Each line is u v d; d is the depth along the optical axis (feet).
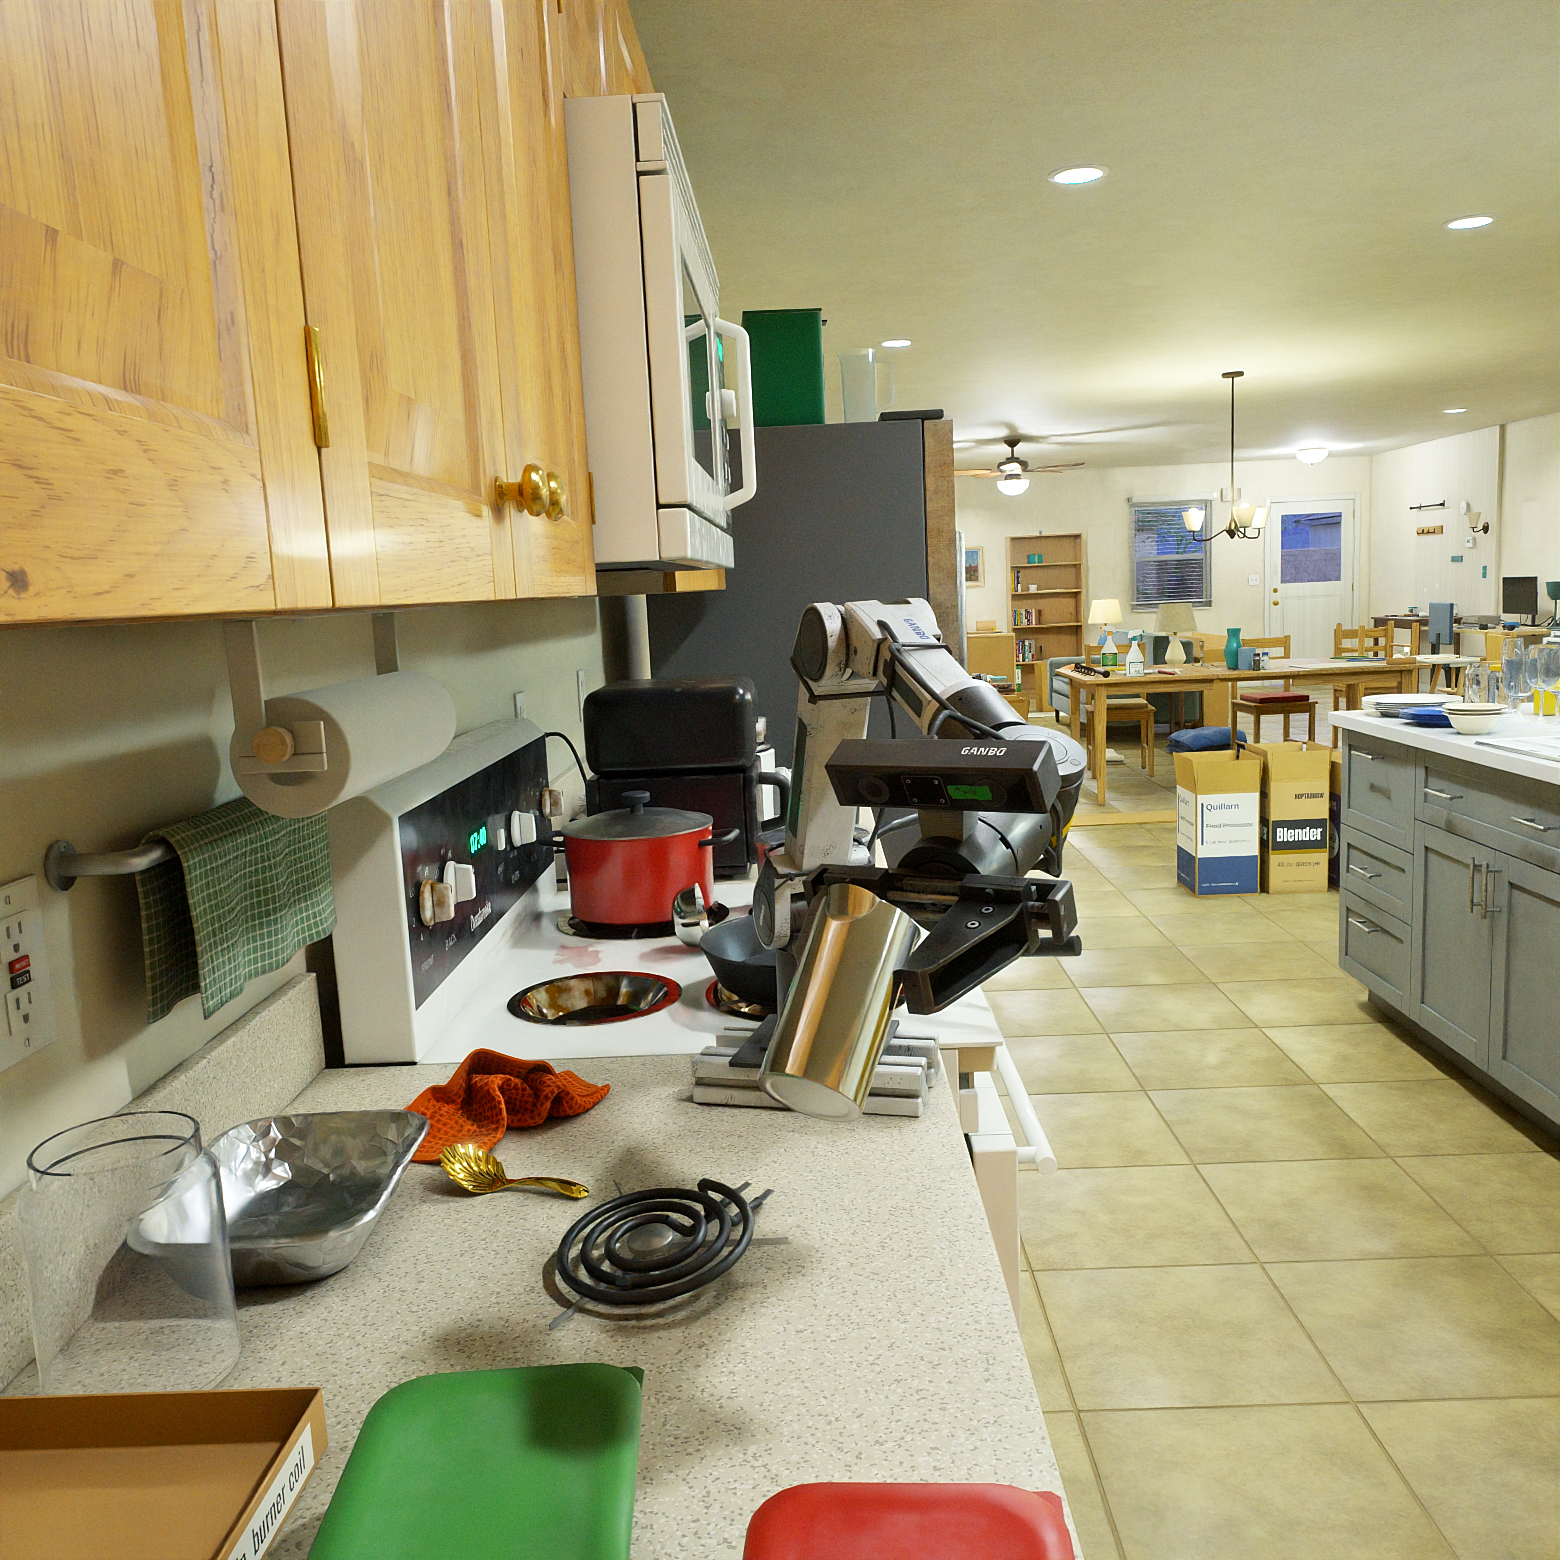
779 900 3.745
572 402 3.833
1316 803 17.967
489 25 2.952
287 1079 4.042
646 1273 2.946
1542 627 35.940
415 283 2.301
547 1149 3.633
